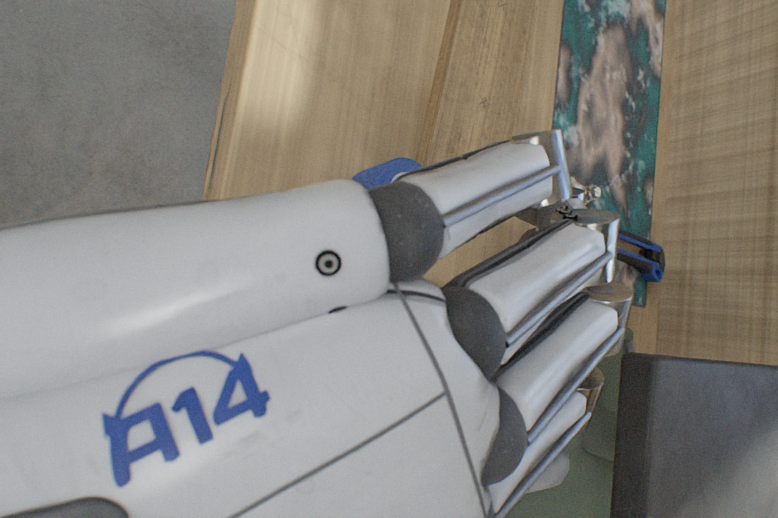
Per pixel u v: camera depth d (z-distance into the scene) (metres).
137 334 0.052
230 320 0.055
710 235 0.563
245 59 0.292
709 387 0.183
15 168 0.874
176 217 0.056
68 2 0.926
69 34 0.926
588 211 0.115
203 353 0.056
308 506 0.060
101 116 0.955
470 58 0.380
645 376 0.163
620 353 0.484
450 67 0.367
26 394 0.050
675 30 0.636
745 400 0.205
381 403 0.059
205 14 1.078
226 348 0.057
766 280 0.508
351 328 0.061
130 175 0.983
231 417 0.054
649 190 0.584
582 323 0.111
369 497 0.063
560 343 0.103
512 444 0.078
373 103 0.346
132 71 0.989
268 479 0.056
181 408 0.053
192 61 1.059
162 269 0.052
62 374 0.051
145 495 0.051
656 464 0.158
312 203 0.059
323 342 0.059
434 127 0.356
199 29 1.069
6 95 0.868
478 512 0.078
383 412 0.059
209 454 0.053
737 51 0.573
